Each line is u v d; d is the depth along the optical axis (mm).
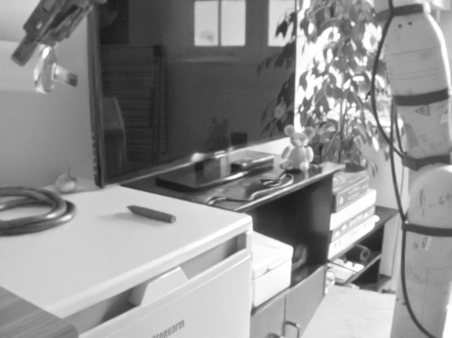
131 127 1288
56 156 1380
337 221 1847
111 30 1164
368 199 2053
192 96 1449
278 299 1584
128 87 1250
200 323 1004
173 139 1424
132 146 1305
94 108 1194
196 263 1004
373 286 2414
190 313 969
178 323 944
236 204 1324
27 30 579
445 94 742
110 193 1232
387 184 2418
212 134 1559
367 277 2468
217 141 1586
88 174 1486
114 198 1194
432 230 782
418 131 800
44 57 625
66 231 986
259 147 2194
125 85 1240
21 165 1294
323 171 1668
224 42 1510
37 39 588
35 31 579
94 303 769
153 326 889
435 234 784
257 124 1744
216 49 1488
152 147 1365
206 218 1066
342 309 1031
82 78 1391
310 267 1802
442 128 793
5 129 1231
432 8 3050
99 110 1191
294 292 1677
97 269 825
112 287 789
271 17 1678
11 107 1231
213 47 1475
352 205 1930
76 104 1395
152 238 957
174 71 1368
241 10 1541
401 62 733
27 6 1191
